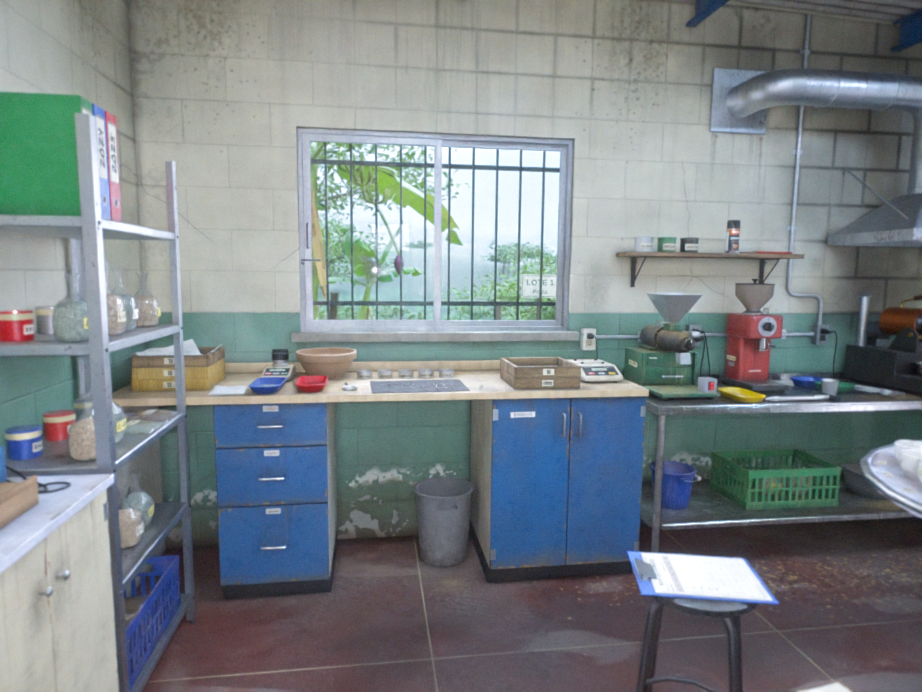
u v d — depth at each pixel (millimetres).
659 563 1630
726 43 3149
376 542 3138
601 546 2738
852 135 3311
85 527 1488
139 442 1899
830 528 3372
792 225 3308
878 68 3285
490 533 2661
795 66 3218
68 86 2194
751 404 2745
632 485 2724
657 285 3255
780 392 3037
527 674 2115
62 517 1340
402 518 3208
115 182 1786
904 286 3467
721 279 3303
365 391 2547
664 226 3221
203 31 2793
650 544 3148
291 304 2995
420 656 2208
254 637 2313
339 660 2181
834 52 3239
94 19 2403
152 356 2484
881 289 3448
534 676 2105
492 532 2655
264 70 2850
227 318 2960
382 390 2557
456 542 2873
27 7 1936
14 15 1865
